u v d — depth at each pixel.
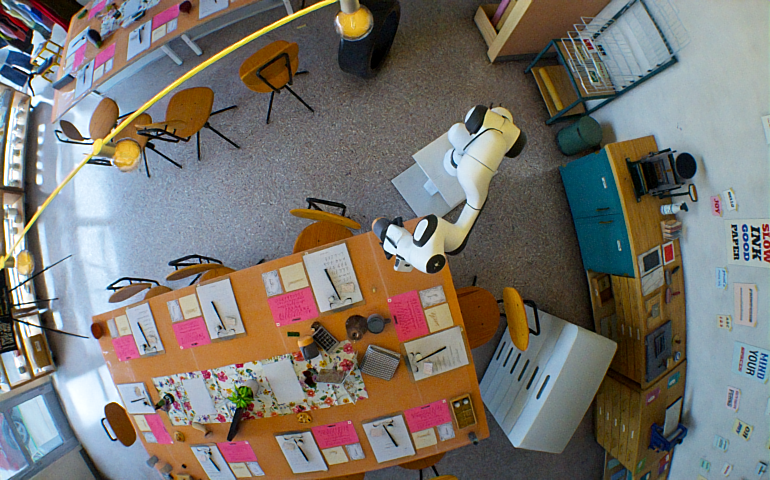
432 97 2.375
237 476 1.556
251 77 1.547
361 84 2.359
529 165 2.396
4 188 1.772
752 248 0.985
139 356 1.544
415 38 2.376
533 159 2.397
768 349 0.819
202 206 2.314
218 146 2.321
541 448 1.499
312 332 1.582
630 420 1.770
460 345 1.599
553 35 2.002
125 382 1.537
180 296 1.560
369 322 1.490
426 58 2.377
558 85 2.295
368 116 2.359
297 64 1.840
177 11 1.561
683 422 1.606
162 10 1.558
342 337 1.587
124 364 1.539
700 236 1.445
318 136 2.347
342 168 2.351
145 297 1.862
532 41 2.086
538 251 2.393
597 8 1.578
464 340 1.602
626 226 1.677
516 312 1.647
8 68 1.540
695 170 1.257
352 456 1.581
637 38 1.423
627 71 1.670
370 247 1.594
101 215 2.276
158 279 2.296
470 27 2.392
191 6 1.531
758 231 0.922
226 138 2.202
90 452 2.223
